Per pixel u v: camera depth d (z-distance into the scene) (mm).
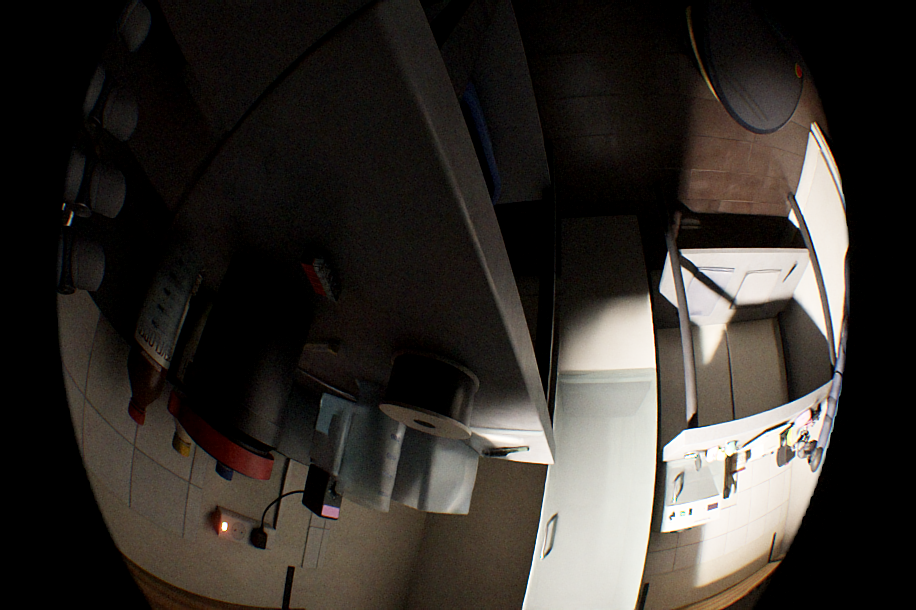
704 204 936
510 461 1223
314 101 97
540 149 836
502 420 362
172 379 340
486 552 1043
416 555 1119
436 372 241
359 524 822
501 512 1118
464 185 125
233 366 171
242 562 401
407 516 1087
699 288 891
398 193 125
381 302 203
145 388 222
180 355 365
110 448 154
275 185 138
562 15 682
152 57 177
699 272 831
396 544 994
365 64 84
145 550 148
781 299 698
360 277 185
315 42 78
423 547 1143
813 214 406
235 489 449
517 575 939
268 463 186
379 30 74
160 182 252
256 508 491
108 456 142
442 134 107
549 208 887
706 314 977
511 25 589
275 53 81
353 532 790
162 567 175
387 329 234
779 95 277
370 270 176
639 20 586
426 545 1144
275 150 119
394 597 925
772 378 708
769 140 537
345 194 133
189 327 391
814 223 405
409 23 84
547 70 839
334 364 371
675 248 827
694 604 450
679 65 617
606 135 935
